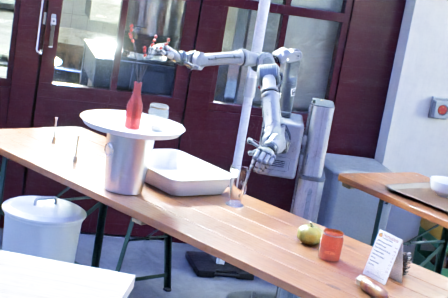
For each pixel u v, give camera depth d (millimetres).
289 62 4681
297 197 4764
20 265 2750
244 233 3774
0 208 4481
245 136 5584
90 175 4196
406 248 6237
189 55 4724
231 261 3513
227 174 4256
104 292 2659
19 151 4381
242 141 5585
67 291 2628
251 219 3957
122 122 4066
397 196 4656
